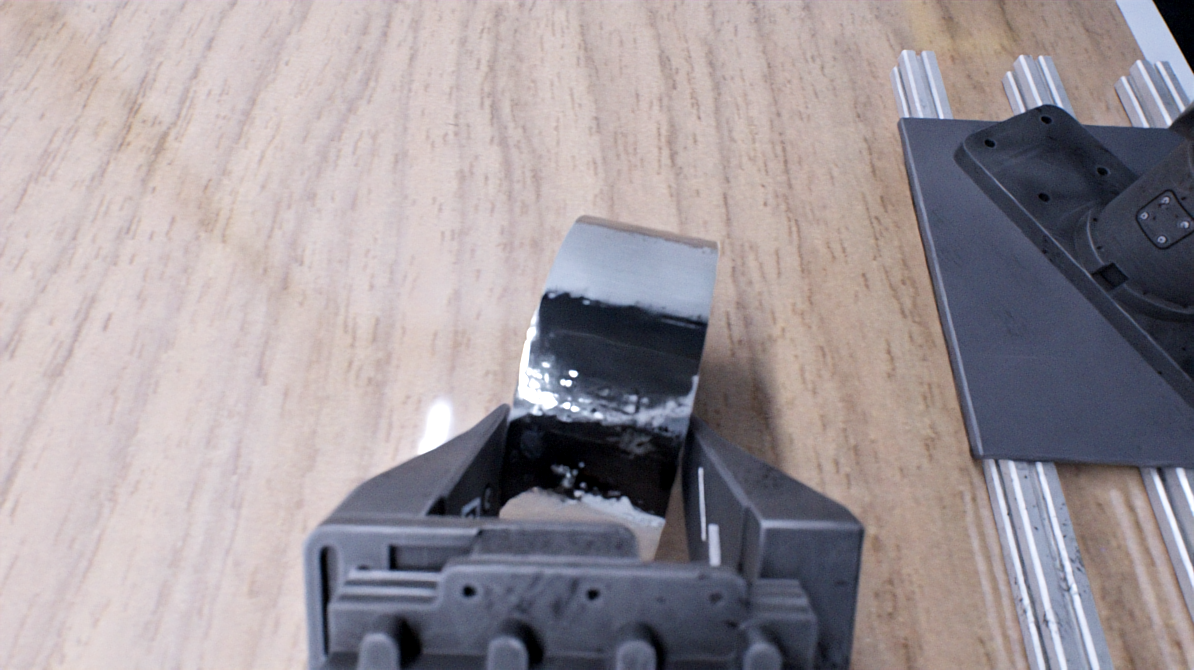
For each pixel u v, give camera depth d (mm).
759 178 351
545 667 96
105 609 246
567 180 349
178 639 242
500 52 395
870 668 240
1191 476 256
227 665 238
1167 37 415
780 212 340
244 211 336
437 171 350
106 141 357
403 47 396
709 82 386
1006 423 259
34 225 330
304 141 359
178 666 237
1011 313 283
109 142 357
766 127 369
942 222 306
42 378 290
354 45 397
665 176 351
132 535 259
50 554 255
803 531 115
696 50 399
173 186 343
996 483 266
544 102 376
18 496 266
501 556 102
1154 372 270
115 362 294
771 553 115
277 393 288
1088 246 280
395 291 314
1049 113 327
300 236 329
